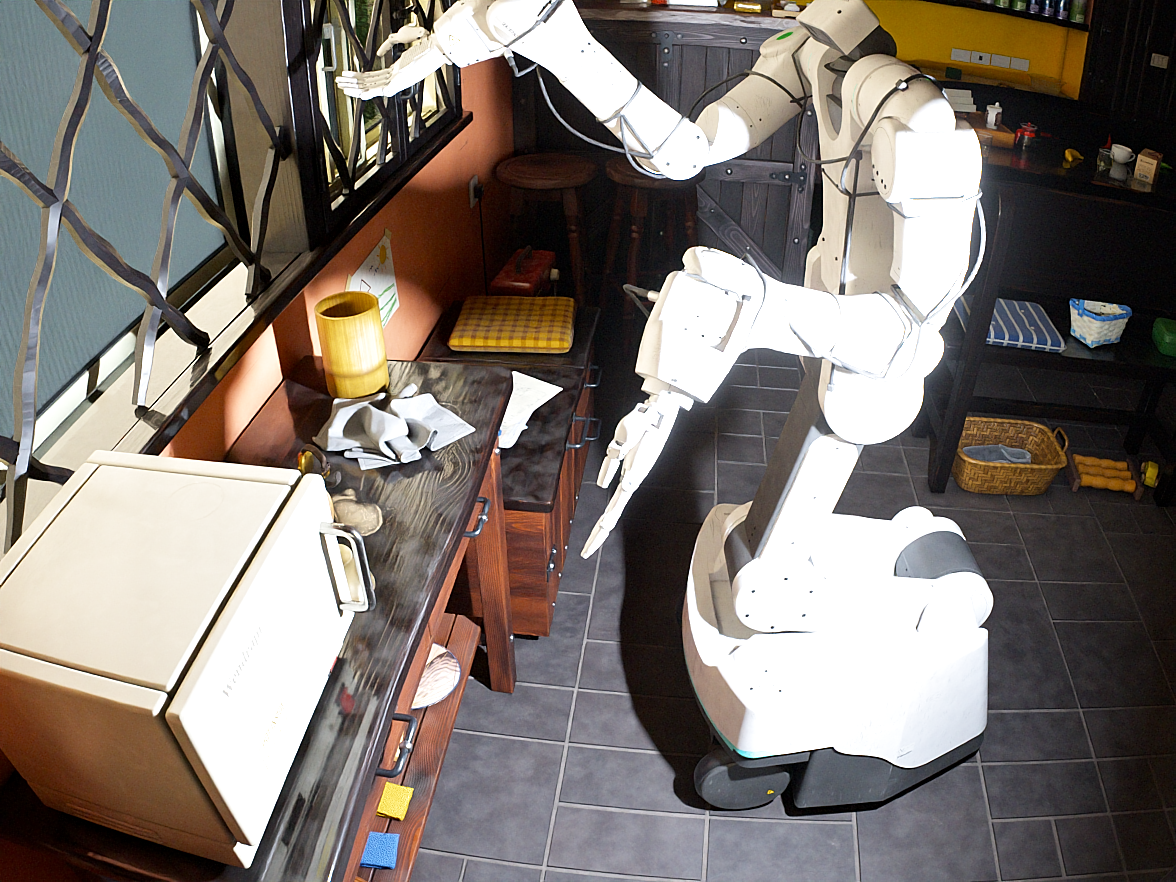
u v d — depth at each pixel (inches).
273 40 48.75
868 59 37.65
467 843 59.90
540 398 78.35
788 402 111.31
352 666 35.77
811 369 51.07
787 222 125.90
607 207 127.84
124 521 28.11
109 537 27.36
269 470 30.75
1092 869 54.19
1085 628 76.23
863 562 63.98
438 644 66.30
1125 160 119.25
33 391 31.13
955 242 35.71
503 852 59.33
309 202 55.89
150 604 24.79
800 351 38.87
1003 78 172.43
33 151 35.29
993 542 87.76
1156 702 67.34
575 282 114.40
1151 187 109.84
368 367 52.57
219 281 53.56
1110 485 93.51
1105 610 78.07
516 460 70.48
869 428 49.01
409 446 48.31
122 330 45.15
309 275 55.28
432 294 90.18
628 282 114.16
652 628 78.71
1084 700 68.68
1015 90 131.33
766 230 127.65
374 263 71.84
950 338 89.24
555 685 73.16
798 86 47.84
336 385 52.98
